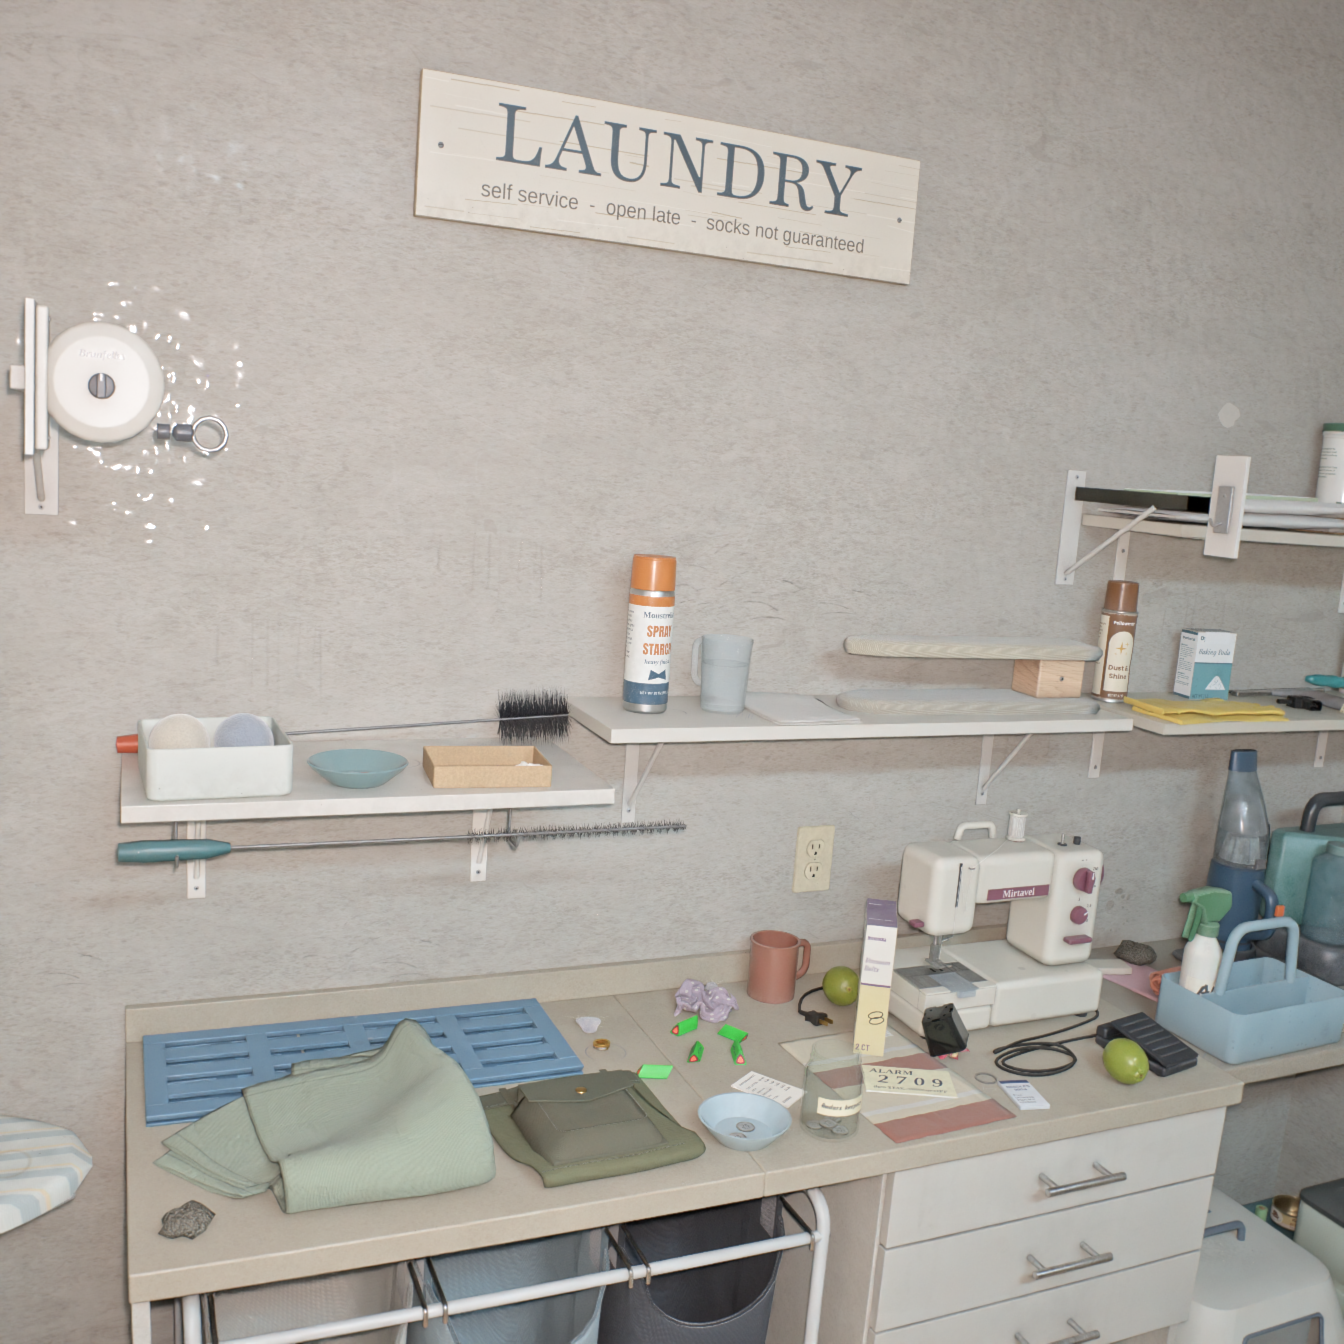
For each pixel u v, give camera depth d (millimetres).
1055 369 2150
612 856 1989
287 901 1800
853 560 2062
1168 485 2293
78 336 1233
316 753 1704
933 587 2132
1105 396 2201
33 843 1652
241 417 1659
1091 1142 1775
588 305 1814
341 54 1624
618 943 2021
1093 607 2275
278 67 1598
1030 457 2162
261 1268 1302
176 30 1544
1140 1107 1772
